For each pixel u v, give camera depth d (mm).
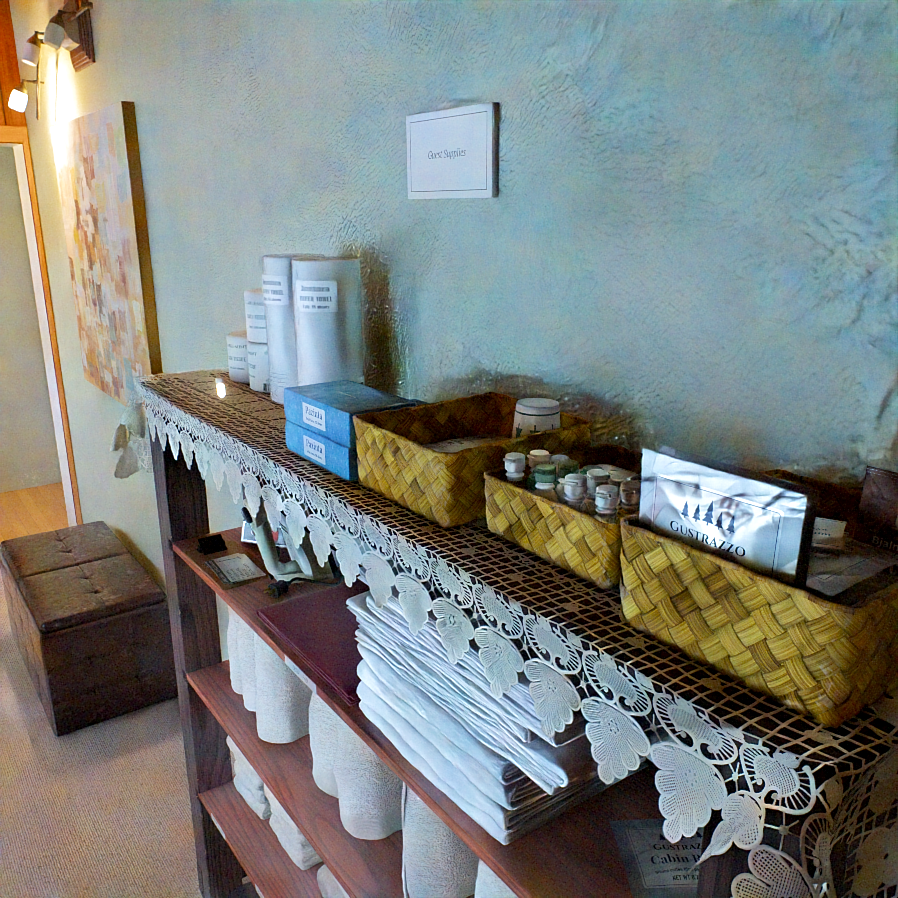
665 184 955
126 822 2454
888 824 692
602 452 1045
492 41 1152
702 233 925
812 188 813
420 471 973
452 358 1363
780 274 858
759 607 611
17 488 5362
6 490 5326
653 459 695
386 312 1507
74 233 3237
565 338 1135
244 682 1757
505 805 936
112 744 2811
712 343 940
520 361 1222
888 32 732
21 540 3398
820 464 857
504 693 913
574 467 883
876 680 603
